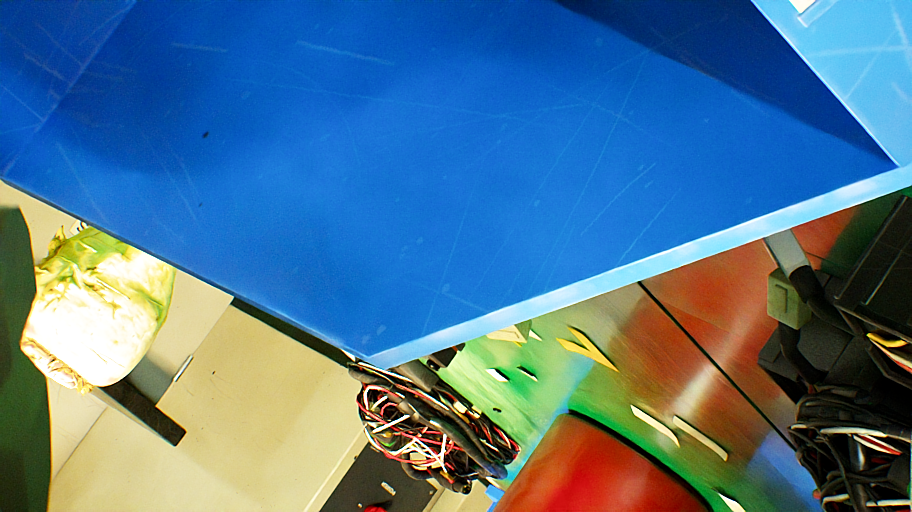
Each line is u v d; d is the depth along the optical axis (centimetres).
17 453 11.3
